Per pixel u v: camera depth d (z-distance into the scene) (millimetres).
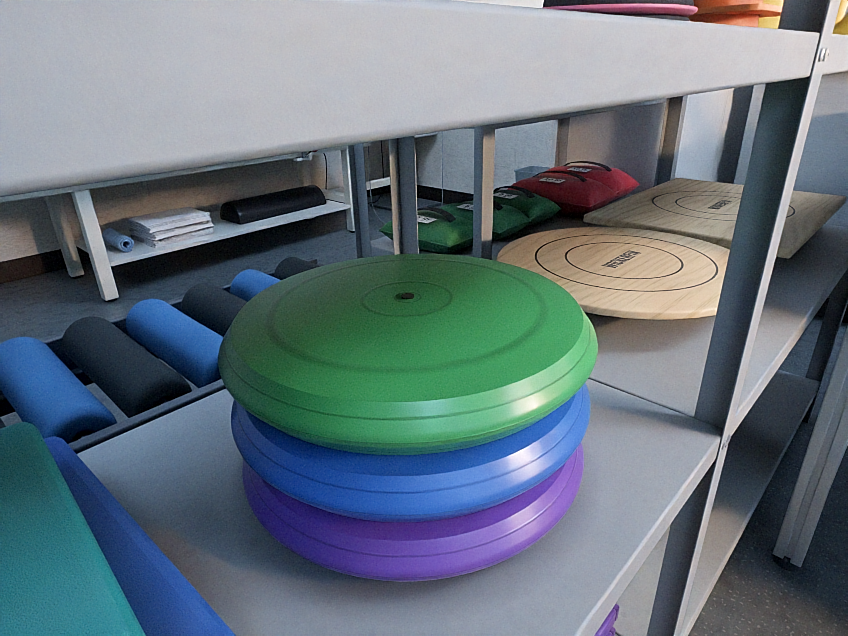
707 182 1399
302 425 358
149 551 384
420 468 379
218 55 100
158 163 98
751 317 520
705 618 950
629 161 1863
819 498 952
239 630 392
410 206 814
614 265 852
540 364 387
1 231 2508
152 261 2803
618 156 1883
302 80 114
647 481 520
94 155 90
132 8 88
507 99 165
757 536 1109
